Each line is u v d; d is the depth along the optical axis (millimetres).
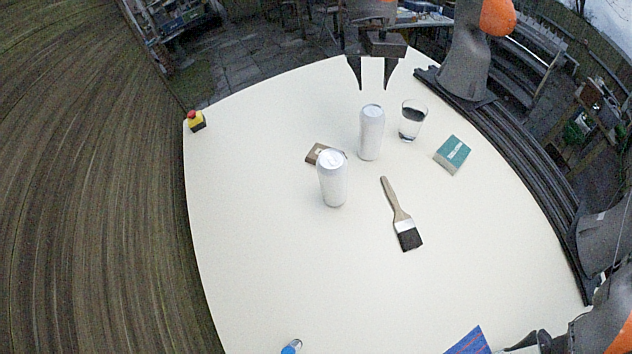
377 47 288
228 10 3824
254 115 776
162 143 691
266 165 646
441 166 564
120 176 395
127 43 518
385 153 610
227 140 731
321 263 486
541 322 281
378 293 434
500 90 1556
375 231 505
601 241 199
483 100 624
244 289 476
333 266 479
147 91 656
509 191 487
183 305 435
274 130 717
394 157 599
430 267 441
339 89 786
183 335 367
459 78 591
